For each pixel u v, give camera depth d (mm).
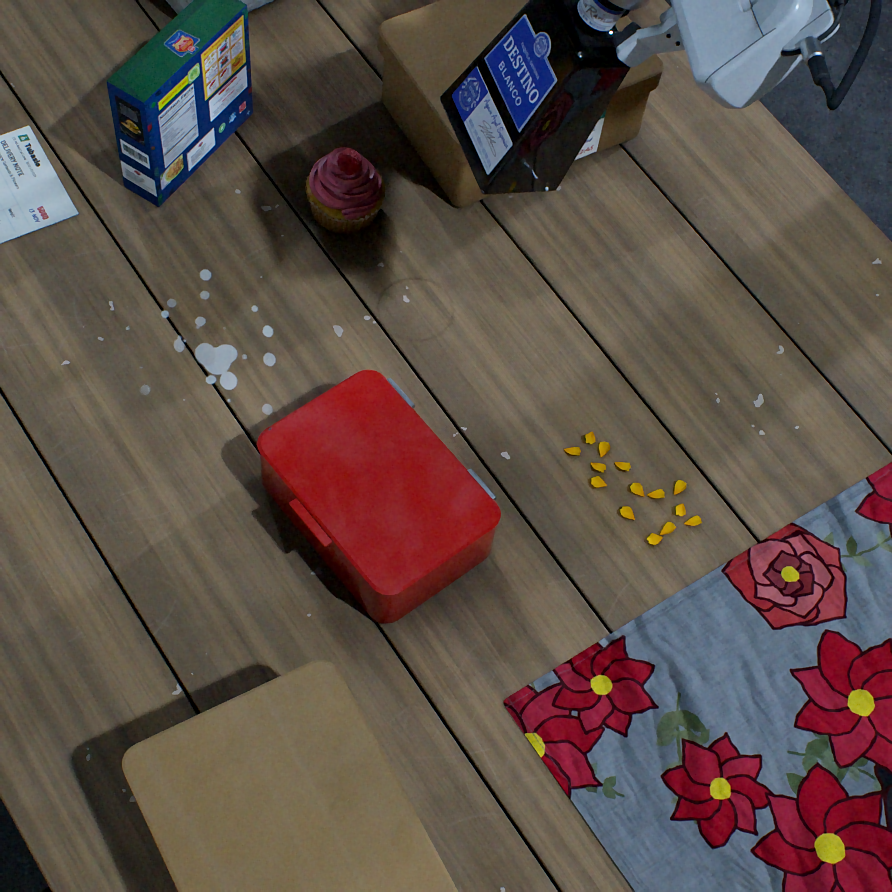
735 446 1240
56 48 1381
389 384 1171
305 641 1131
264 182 1328
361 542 1106
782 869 1078
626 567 1181
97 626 1123
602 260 1318
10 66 1367
